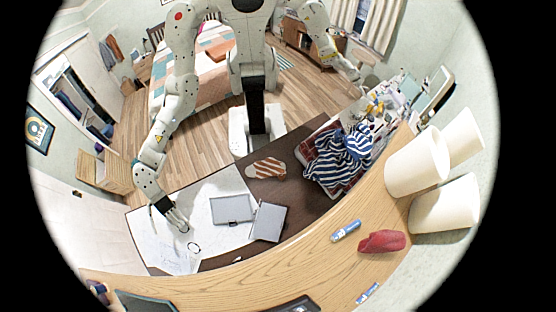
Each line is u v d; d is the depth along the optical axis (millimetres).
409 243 74
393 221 110
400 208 118
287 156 634
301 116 1796
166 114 412
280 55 2544
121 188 1029
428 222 55
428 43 508
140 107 1984
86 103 972
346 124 838
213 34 2004
